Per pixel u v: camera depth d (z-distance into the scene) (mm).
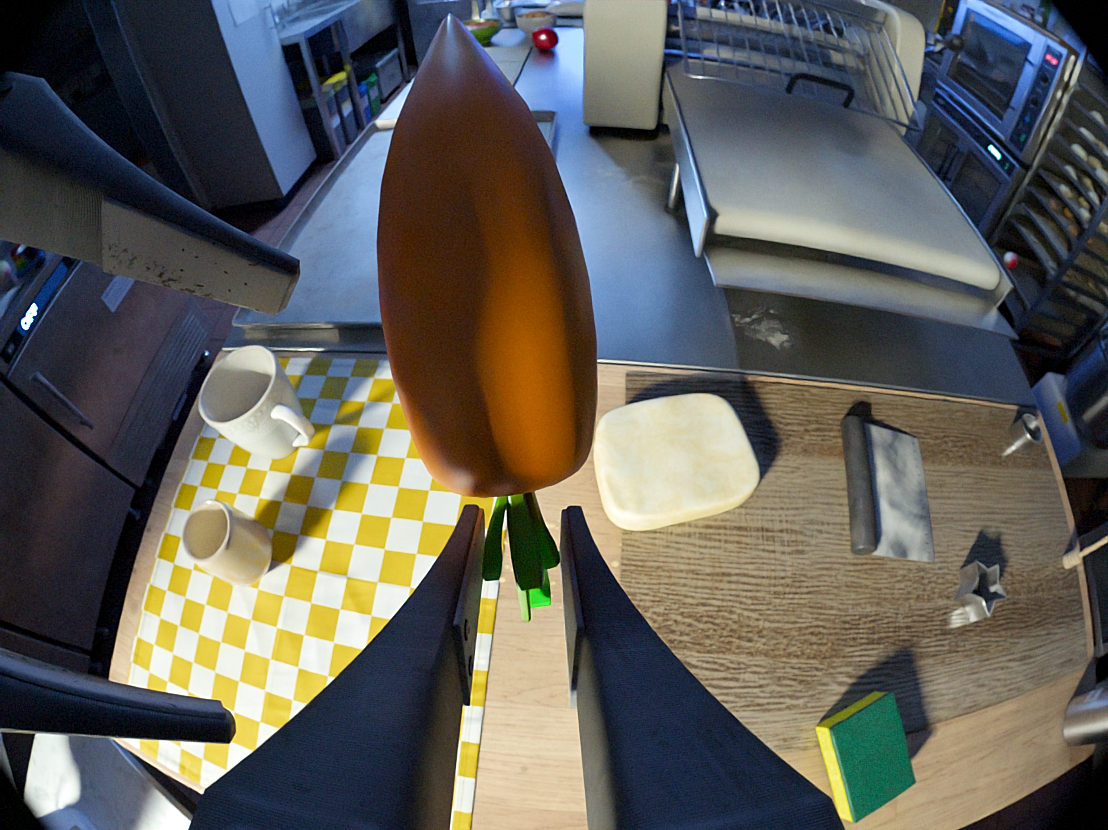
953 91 1500
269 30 1662
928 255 445
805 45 681
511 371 77
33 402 819
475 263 74
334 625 381
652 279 592
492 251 74
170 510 436
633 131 818
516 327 76
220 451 475
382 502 443
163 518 432
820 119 618
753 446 463
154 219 60
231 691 341
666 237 638
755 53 813
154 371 1352
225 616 379
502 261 74
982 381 504
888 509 410
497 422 78
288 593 395
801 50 691
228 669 352
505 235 74
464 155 74
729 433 436
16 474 752
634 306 567
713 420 444
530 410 79
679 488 407
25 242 53
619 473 416
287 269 79
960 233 468
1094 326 1281
